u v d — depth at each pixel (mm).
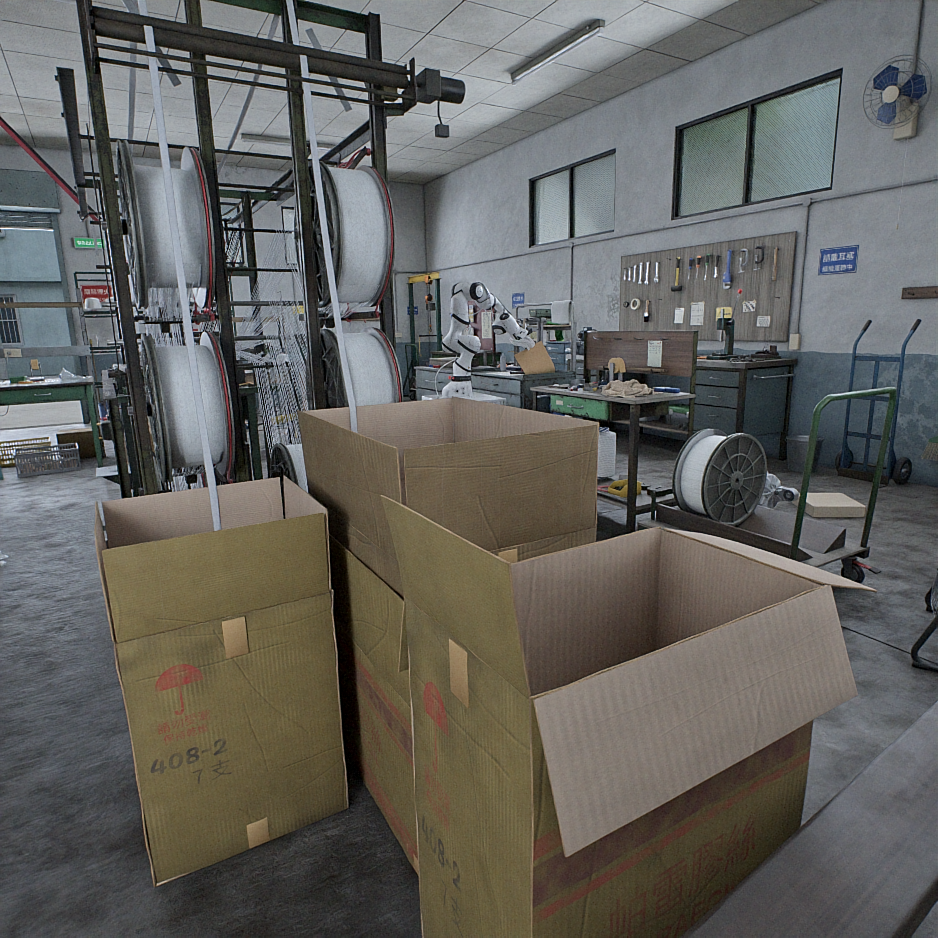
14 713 2017
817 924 710
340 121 7087
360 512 1418
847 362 4825
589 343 4093
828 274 4859
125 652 1252
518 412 1674
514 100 6552
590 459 1415
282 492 2932
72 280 8173
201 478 2596
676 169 5990
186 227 1726
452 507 1251
